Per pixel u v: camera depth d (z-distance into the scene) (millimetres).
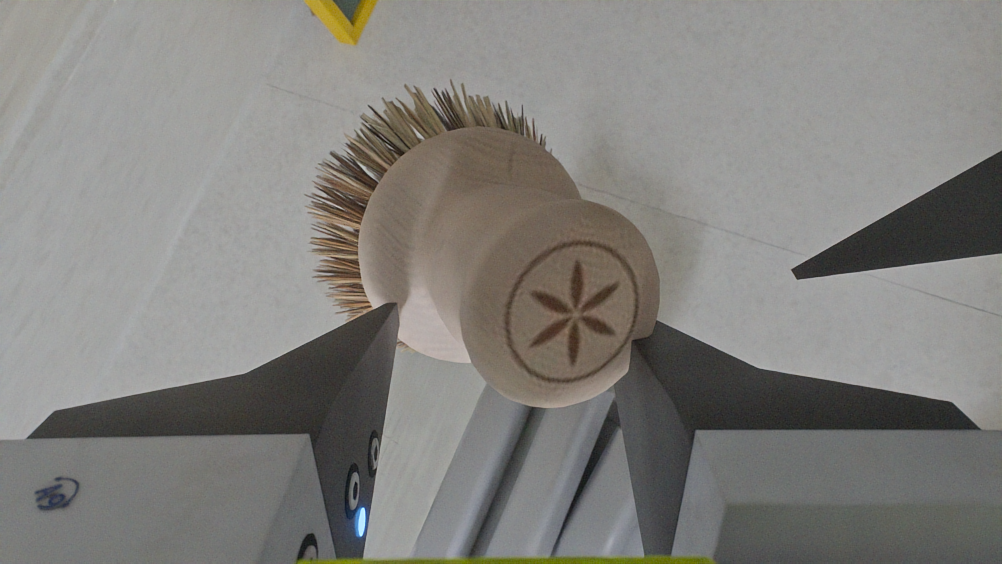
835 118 352
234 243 399
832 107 354
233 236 401
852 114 351
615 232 99
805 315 329
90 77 316
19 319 326
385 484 325
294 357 99
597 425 268
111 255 365
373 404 107
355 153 153
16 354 332
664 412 85
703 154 360
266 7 411
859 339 321
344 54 422
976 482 65
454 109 153
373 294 136
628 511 253
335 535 83
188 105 379
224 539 59
